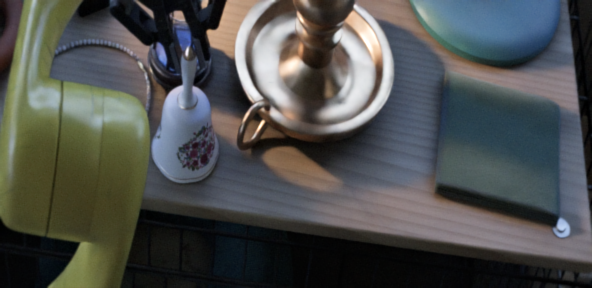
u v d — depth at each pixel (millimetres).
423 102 1355
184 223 1911
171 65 1195
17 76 794
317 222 1246
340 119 1302
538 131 1339
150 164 1259
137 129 798
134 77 1321
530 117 1347
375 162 1299
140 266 1295
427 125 1337
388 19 1420
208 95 1321
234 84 1334
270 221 1246
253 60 1332
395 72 1375
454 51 1401
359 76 1341
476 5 1419
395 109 1344
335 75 1320
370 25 1362
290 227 1251
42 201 778
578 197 1308
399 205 1271
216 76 1337
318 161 1290
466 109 1342
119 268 832
